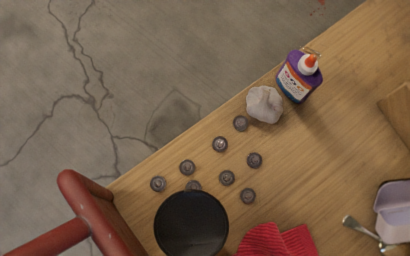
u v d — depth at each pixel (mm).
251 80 1388
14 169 1339
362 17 788
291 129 745
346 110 750
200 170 733
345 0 1446
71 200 458
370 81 761
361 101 753
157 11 1442
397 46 775
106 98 1383
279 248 669
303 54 664
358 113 749
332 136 741
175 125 1362
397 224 704
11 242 1291
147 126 1362
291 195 721
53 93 1389
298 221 712
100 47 1419
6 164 1343
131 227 714
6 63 1413
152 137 1355
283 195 721
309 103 754
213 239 571
